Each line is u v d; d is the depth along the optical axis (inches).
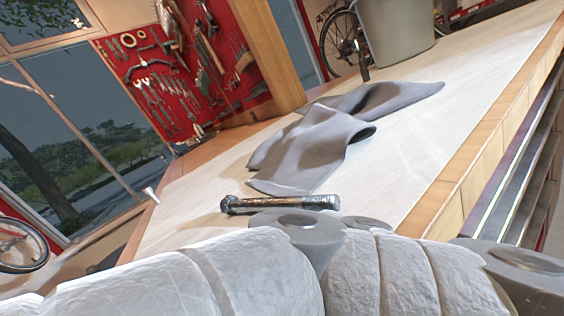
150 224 13.23
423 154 6.59
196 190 15.68
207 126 82.27
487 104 7.53
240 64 33.63
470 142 6.15
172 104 74.90
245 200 8.07
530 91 8.32
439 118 8.27
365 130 9.94
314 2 110.77
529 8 20.58
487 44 15.29
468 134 6.44
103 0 66.28
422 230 4.31
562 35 11.66
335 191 6.99
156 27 69.84
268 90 34.33
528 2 75.31
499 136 6.46
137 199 80.33
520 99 7.50
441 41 27.77
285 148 11.08
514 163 9.48
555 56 10.97
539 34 11.92
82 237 72.55
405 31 24.72
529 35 12.62
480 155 5.63
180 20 50.50
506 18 21.34
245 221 7.95
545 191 20.69
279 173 9.93
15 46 59.79
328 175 8.02
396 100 10.96
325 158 9.09
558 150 23.60
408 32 24.71
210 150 37.18
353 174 7.44
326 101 25.02
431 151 6.53
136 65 67.26
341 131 9.20
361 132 10.13
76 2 65.66
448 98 9.64
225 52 39.61
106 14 67.05
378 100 12.67
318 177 8.12
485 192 8.76
